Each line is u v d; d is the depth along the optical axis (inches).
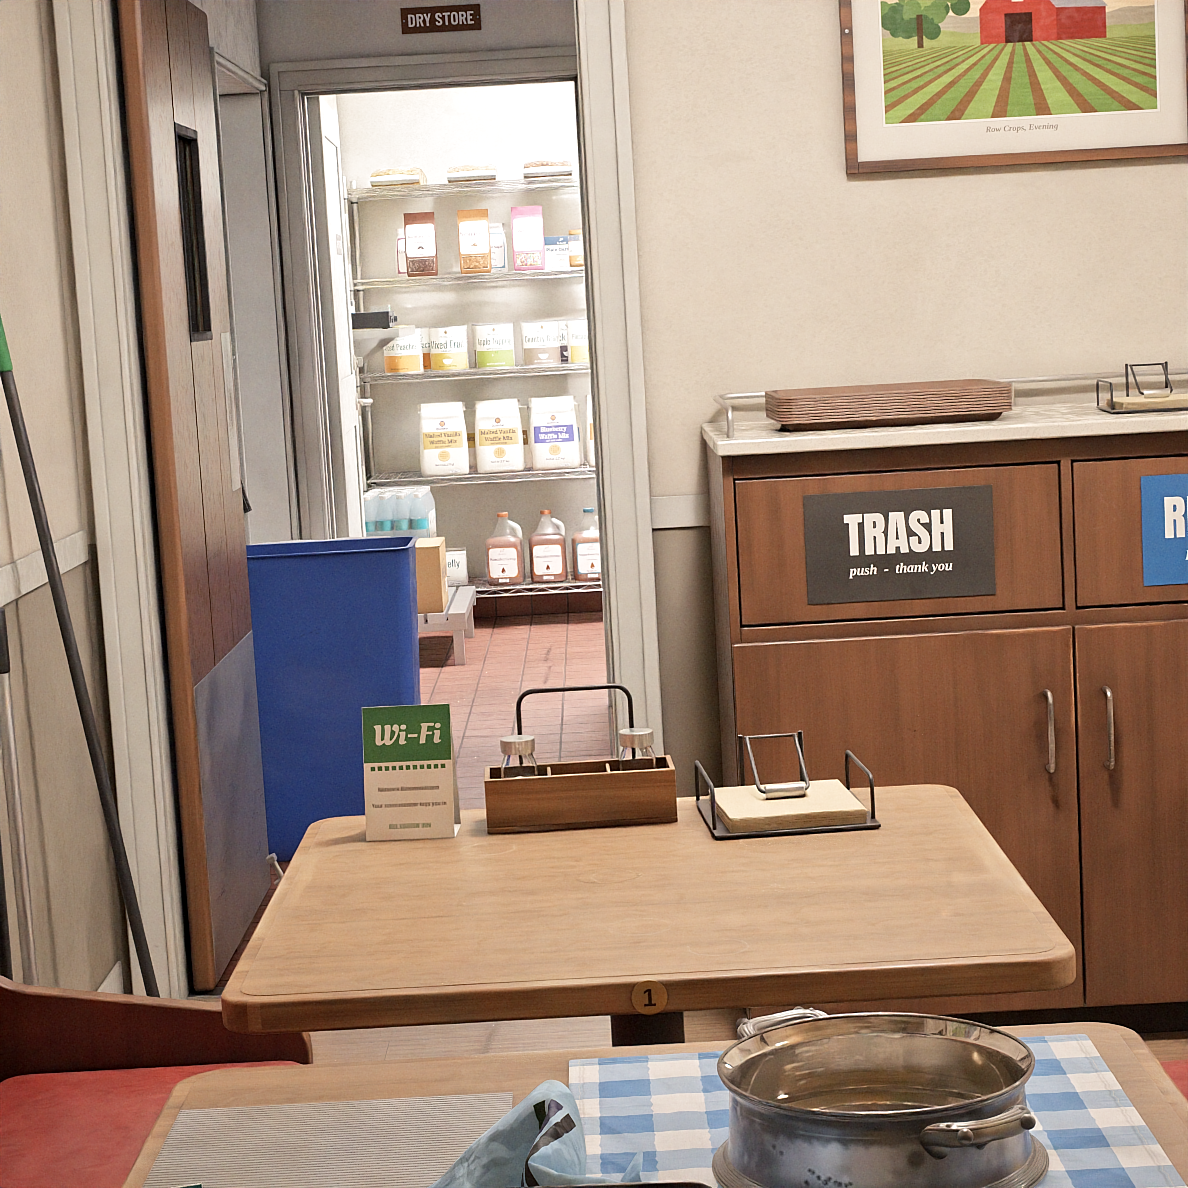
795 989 83.78
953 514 162.32
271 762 233.94
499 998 83.79
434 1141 68.45
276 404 305.21
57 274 179.88
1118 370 182.52
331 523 310.37
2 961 126.85
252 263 303.07
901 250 181.39
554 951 87.94
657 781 107.80
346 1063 76.42
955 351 182.32
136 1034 115.53
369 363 401.07
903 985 83.78
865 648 162.54
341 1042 176.89
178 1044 115.60
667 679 185.27
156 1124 71.71
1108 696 161.43
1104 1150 65.12
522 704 318.25
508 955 87.75
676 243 181.28
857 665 162.68
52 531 173.57
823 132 180.32
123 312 181.16
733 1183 63.52
